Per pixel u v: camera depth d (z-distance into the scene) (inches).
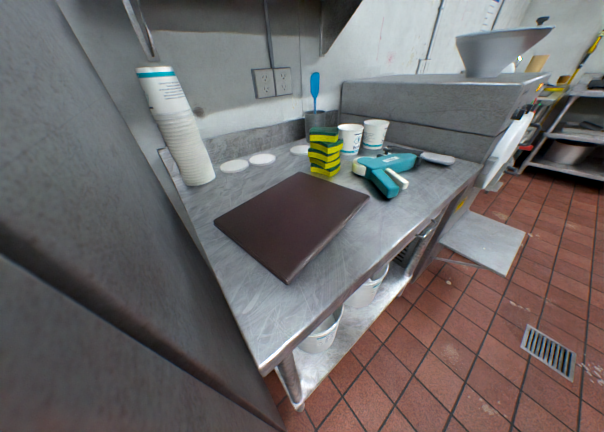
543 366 34.66
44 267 3.17
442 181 21.88
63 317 2.86
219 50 24.33
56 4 15.18
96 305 3.93
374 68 42.71
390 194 18.94
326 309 11.10
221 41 24.05
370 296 33.36
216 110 27.15
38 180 3.56
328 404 32.11
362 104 36.28
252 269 13.45
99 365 3.06
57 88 6.71
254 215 17.45
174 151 21.34
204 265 30.47
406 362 36.09
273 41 27.70
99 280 3.87
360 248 14.51
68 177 4.60
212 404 6.70
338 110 41.68
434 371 34.85
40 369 2.26
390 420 30.34
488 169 27.33
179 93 19.18
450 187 20.77
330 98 38.83
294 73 31.80
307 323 10.45
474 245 36.21
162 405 4.07
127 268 5.24
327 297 11.56
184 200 21.31
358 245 14.76
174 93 18.72
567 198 74.20
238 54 25.78
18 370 2.06
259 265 13.70
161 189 23.66
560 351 37.55
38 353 2.32
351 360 36.74
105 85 19.83
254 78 28.21
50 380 2.30
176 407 4.53
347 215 16.82
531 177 87.94
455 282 48.51
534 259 52.79
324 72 35.25
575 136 72.03
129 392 3.38
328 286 12.13
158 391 4.17
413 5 41.46
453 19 53.07
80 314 3.18
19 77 4.67
